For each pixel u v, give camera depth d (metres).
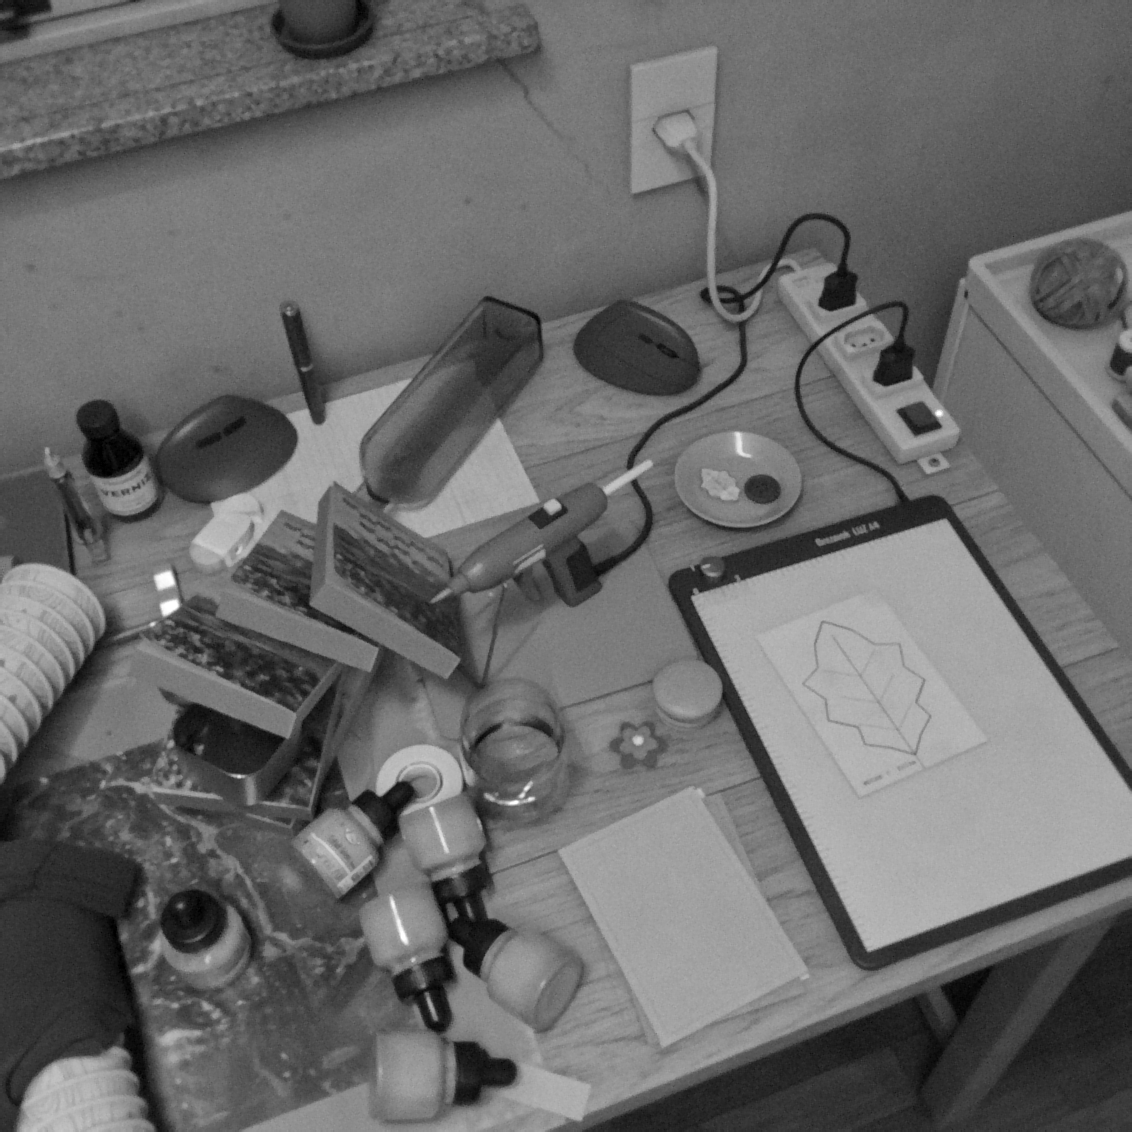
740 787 0.933
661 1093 0.828
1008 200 1.356
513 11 0.992
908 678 0.972
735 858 0.898
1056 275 1.129
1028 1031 1.262
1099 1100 1.513
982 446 1.264
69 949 0.803
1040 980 1.127
